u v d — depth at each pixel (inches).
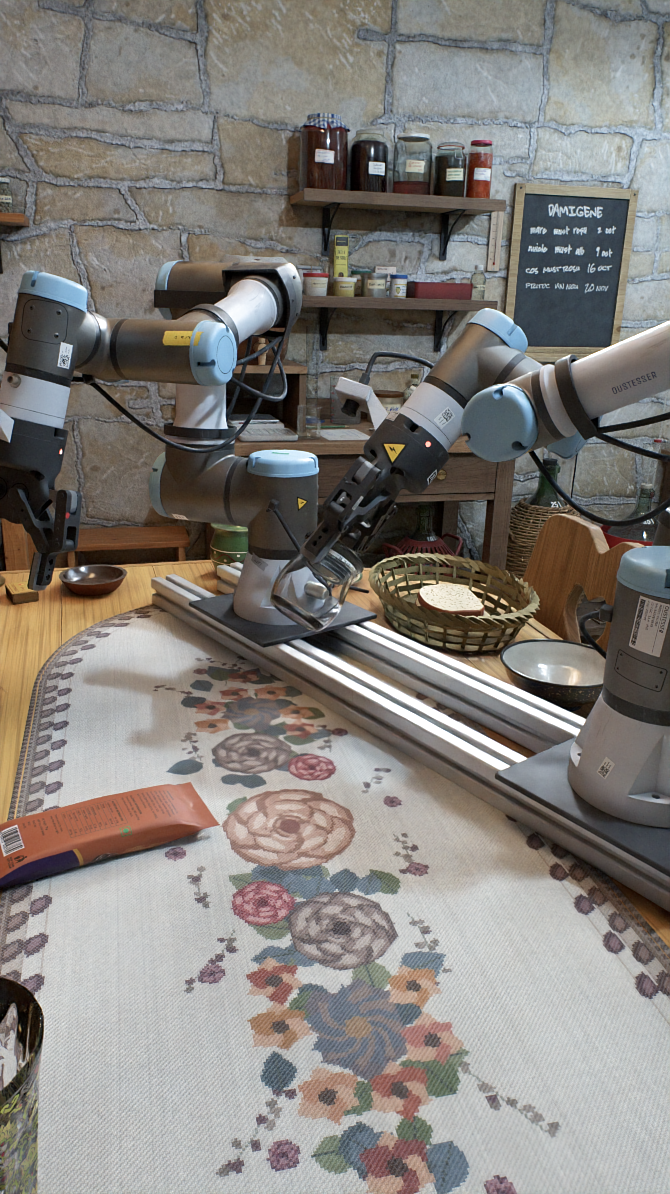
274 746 35.20
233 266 40.69
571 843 28.83
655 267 123.92
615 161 117.72
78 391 110.79
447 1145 18.83
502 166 114.43
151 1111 19.41
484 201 106.74
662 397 130.78
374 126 109.12
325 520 32.08
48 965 23.50
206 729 36.42
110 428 113.15
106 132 102.38
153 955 23.95
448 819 30.59
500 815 30.92
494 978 23.48
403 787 32.51
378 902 26.29
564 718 35.02
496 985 23.25
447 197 105.54
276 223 109.95
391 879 27.35
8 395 32.54
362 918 25.60
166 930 24.90
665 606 26.00
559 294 121.20
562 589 49.98
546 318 121.87
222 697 39.34
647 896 26.79
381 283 107.88
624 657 27.36
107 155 103.12
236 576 51.55
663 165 119.38
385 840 29.30
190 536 120.30
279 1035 21.48
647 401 130.40
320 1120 19.31
